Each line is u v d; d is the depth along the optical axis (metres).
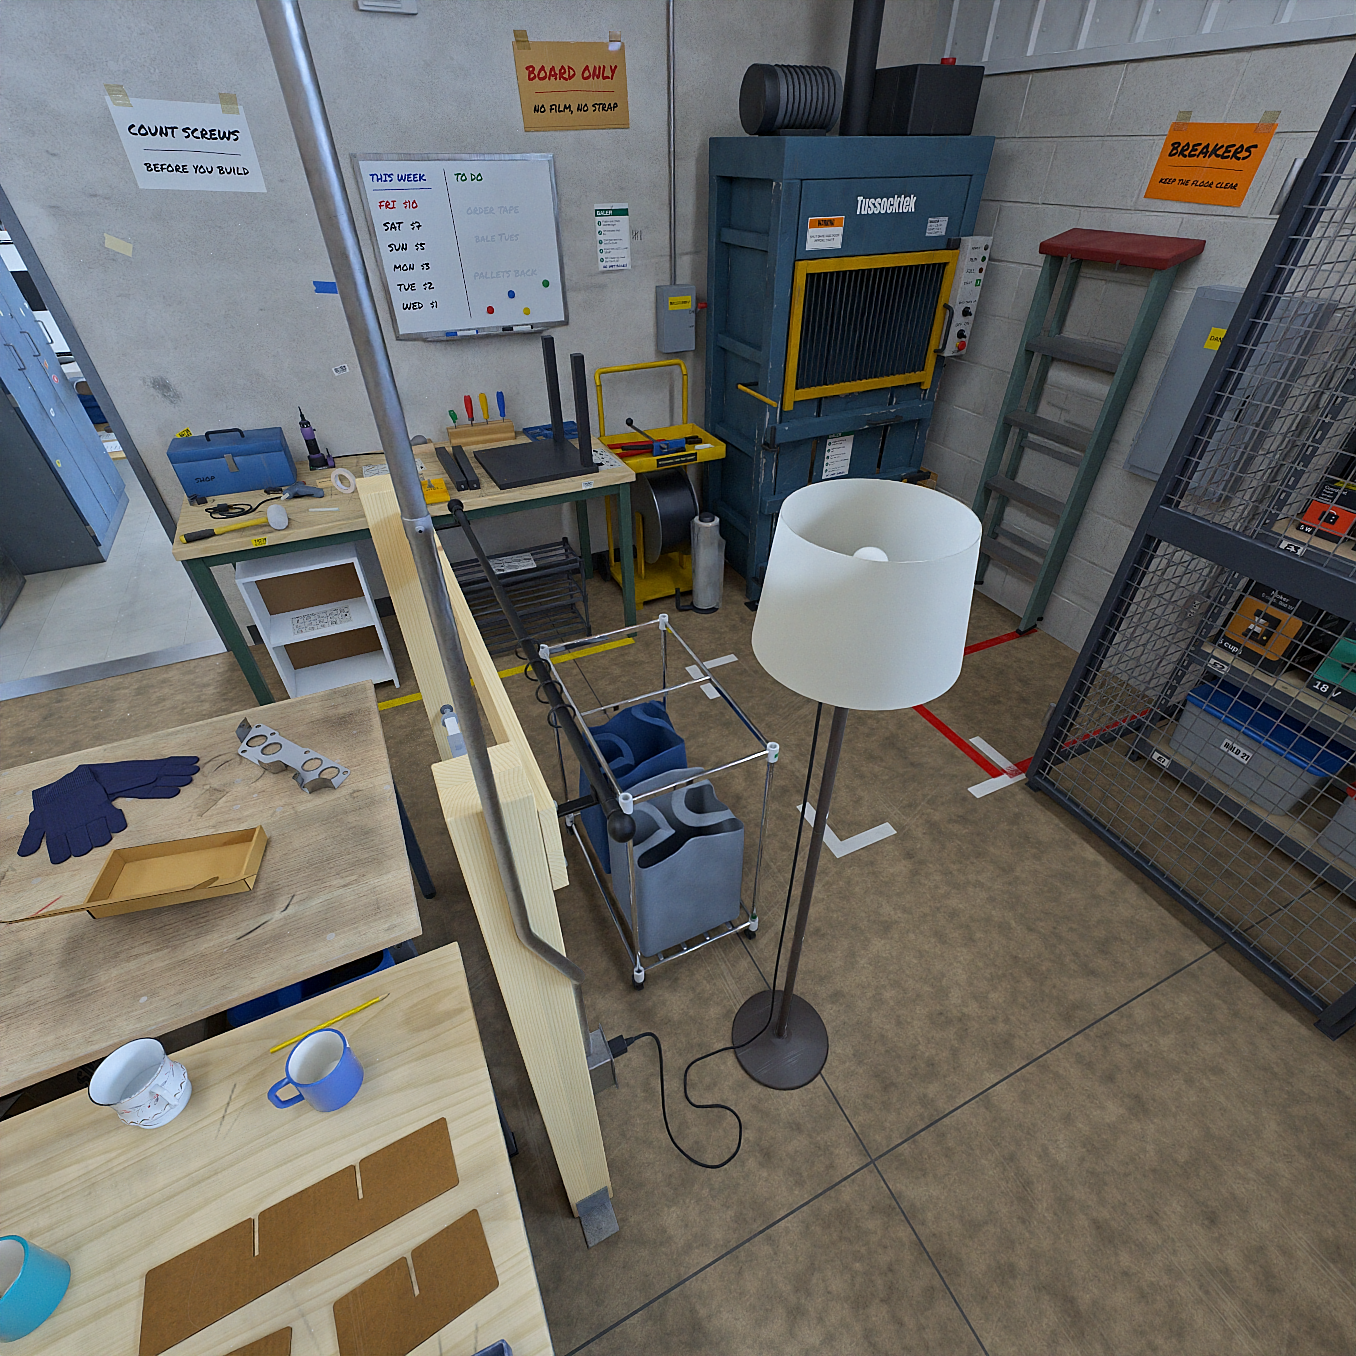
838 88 2.484
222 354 2.527
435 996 1.085
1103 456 2.748
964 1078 1.700
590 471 2.704
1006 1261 1.426
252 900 1.177
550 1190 1.518
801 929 1.440
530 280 2.811
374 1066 1.003
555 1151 1.235
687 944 1.981
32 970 1.080
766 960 1.942
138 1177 0.899
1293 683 2.106
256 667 2.538
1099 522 2.864
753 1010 1.813
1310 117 1.985
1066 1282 1.402
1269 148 2.080
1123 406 2.629
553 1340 1.332
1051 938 1.999
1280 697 2.080
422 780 2.493
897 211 2.646
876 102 2.678
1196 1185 1.532
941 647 0.854
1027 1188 1.524
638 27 2.522
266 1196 0.882
